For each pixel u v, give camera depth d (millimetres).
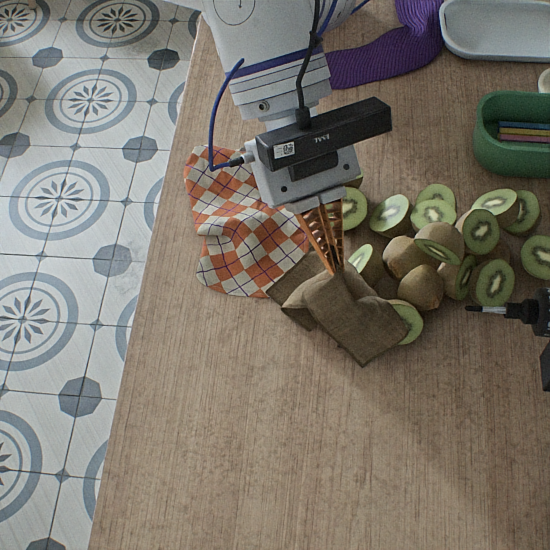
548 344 745
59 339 1861
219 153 959
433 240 798
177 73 2380
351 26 1134
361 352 816
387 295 871
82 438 1716
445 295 869
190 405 800
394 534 720
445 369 817
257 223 897
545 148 912
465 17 1136
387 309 793
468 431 777
